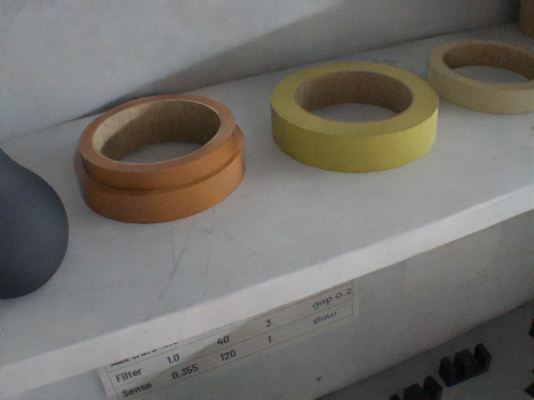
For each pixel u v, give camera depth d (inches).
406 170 14.25
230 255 12.12
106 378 23.42
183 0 17.09
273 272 11.64
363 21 19.93
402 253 12.64
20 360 10.06
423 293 29.13
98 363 10.75
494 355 31.52
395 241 12.34
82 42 16.51
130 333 10.69
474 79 16.50
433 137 15.05
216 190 13.40
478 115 16.31
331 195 13.60
